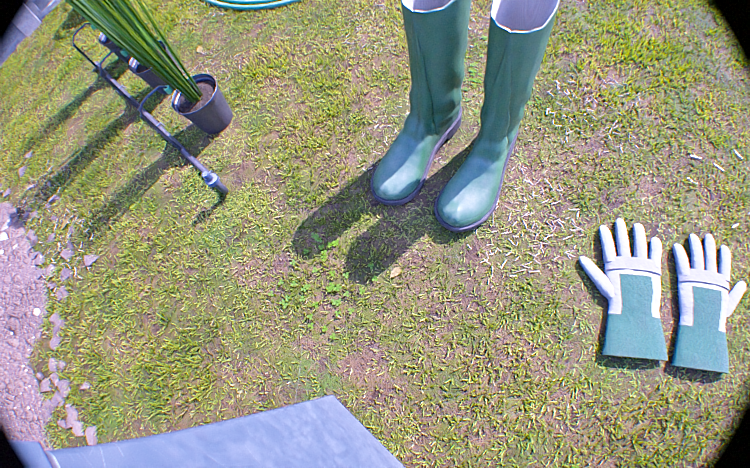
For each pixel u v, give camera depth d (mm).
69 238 932
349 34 995
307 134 880
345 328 709
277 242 804
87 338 808
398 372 663
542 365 621
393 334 687
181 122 997
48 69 1292
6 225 983
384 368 670
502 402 613
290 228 811
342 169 840
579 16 880
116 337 792
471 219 699
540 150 766
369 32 983
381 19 994
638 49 809
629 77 790
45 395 775
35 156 1099
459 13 515
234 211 855
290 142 894
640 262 625
